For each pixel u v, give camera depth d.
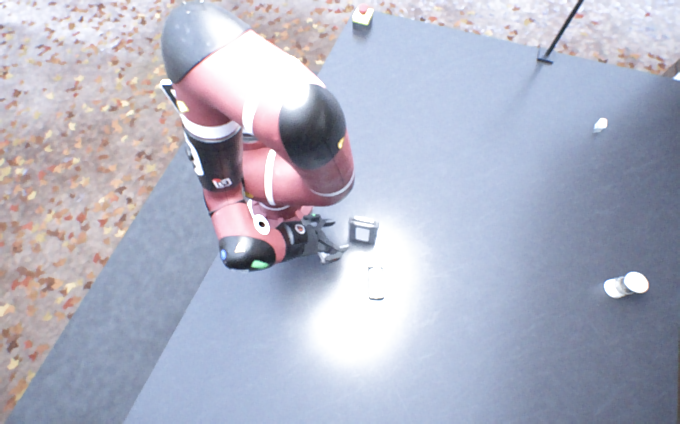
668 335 0.937
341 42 1.458
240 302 1.035
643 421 0.861
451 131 1.245
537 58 1.354
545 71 1.334
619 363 0.916
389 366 0.943
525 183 1.145
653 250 1.032
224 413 0.918
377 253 1.074
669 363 0.910
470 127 1.247
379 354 0.956
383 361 0.949
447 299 1.007
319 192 0.662
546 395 0.895
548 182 1.142
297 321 1.004
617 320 0.959
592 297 0.987
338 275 1.053
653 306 0.969
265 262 0.731
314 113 0.383
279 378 0.945
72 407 1.638
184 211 2.032
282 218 1.099
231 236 0.704
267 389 0.936
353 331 0.985
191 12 0.388
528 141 1.210
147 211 2.045
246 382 0.946
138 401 0.941
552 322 0.966
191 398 0.937
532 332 0.958
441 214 1.116
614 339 0.940
